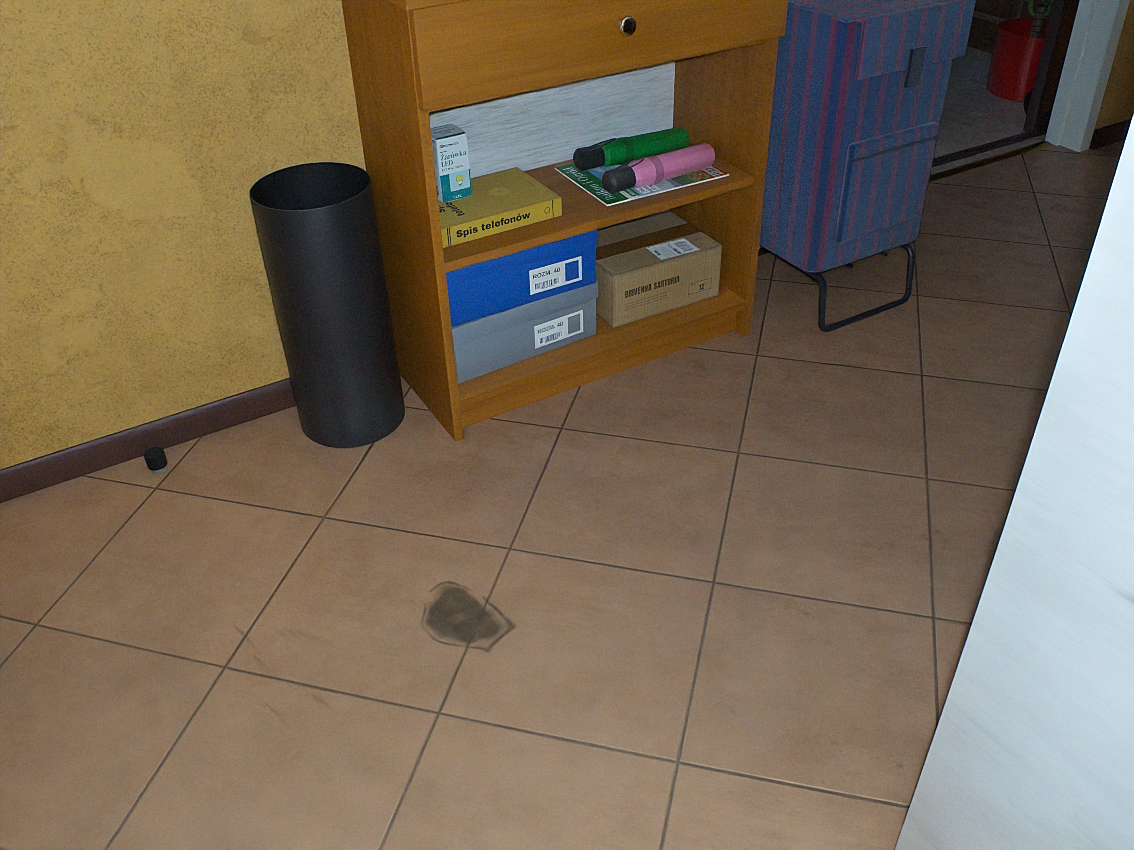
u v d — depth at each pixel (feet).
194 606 4.998
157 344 5.746
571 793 4.103
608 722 4.385
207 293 5.747
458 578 5.122
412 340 6.150
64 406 5.641
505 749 4.284
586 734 4.337
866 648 4.682
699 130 6.603
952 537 5.273
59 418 5.661
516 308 5.983
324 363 5.641
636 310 6.536
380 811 4.053
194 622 4.911
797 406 6.263
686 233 6.736
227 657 4.726
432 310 5.616
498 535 5.375
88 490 5.755
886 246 6.908
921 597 4.934
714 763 4.202
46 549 5.356
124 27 4.805
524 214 5.719
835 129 6.089
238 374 6.123
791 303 7.300
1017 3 11.475
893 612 4.859
